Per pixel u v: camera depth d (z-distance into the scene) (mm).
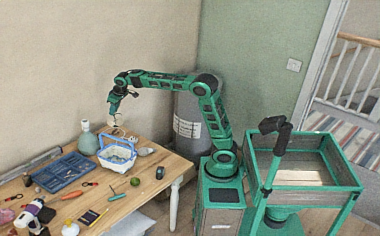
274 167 1509
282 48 2302
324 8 2015
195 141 2820
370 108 4396
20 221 1463
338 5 1952
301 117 2479
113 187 1880
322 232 2550
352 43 4498
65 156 2034
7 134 1828
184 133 2763
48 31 1718
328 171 1947
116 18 1995
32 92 1818
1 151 1851
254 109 2704
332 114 3889
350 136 3552
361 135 3576
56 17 1713
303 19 2121
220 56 2646
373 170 3138
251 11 2304
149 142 2217
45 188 1826
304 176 1904
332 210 2729
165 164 2052
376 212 2736
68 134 2154
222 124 1726
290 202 1706
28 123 1893
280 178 1881
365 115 3856
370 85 3644
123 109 2431
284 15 2181
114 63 2154
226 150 1791
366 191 2921
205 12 2529
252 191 1765
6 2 1504
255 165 1741
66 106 2034
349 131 3625
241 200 1813
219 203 1789
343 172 1821
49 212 1678
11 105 1763
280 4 2161
